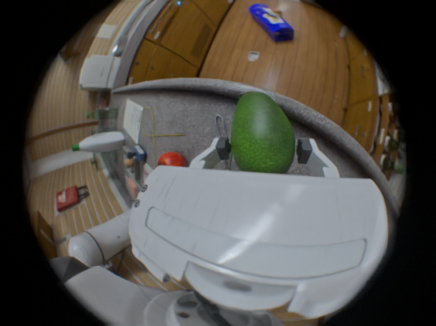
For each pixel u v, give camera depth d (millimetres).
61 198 209
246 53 756
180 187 72
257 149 79
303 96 670
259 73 790
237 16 527
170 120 253
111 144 371
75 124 443
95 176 561
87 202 370
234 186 60
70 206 252
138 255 56
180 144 256
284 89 737
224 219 50
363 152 62
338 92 445
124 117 395
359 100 223
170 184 76
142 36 303
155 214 67
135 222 63
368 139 193
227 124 191
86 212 321
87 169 559
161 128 277
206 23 538
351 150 77
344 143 83
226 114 186
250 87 130
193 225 55
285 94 750
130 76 480
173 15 286
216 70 966
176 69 760
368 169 59
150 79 631
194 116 218
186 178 75
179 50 632
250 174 62
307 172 144
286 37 444
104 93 593
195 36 613
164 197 71
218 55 887
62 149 370
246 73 846
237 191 57
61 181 291
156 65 586
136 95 313
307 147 68
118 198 539
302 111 106
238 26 615
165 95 242
